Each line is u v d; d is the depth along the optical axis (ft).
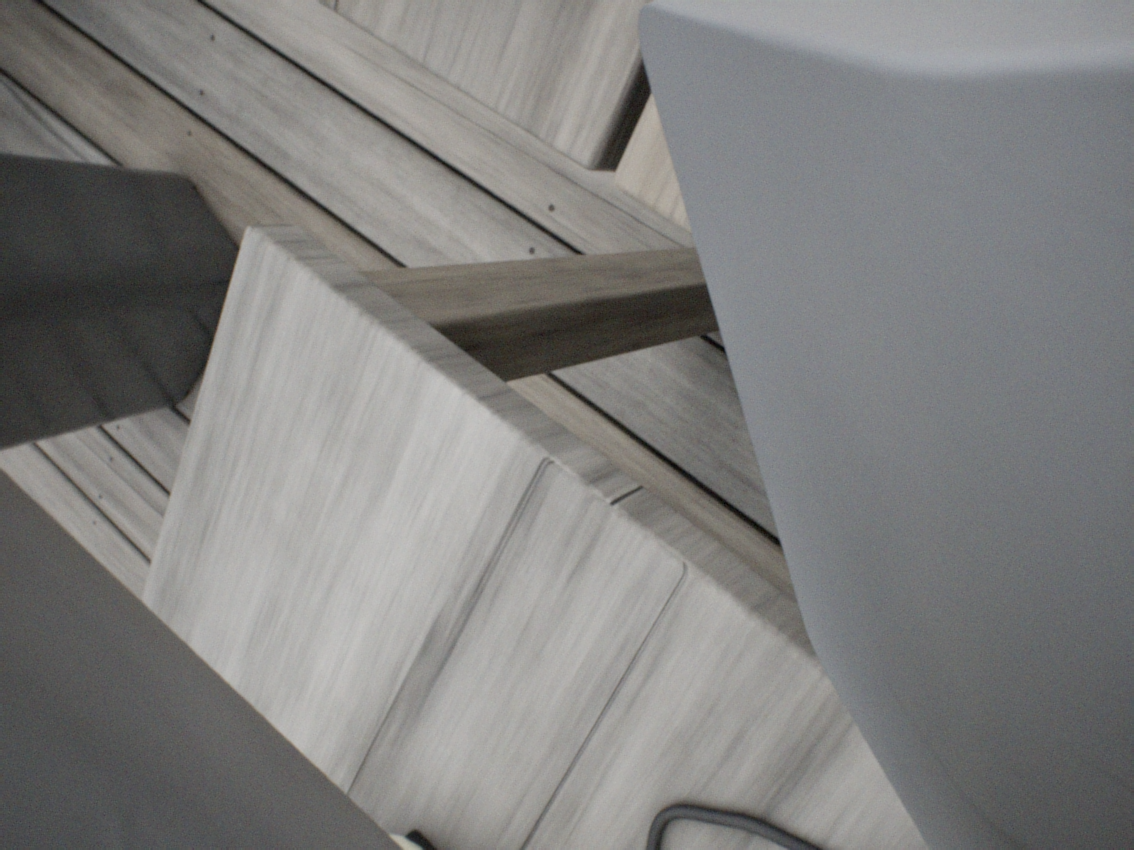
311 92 4.279
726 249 0.173
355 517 1.669
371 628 1.697
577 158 1.173
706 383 3.539
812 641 0.285
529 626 1.512
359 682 1.738
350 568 1.698
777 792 1.336
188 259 4.361
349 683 1.753
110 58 4.950
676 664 1.384
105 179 4.332
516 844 1.609
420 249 4.118
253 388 1.746
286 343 1.681
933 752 0.199
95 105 5.070
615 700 1.451
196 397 5.061
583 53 1.143
